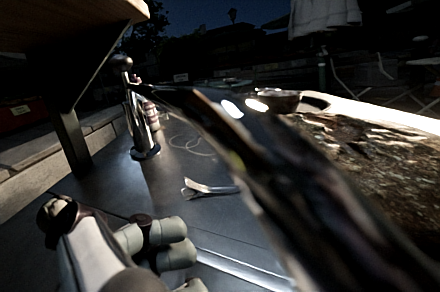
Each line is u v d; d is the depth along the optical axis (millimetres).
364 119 134
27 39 159
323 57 1234
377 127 126
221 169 199
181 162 227
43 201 190
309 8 1116
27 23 124
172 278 118
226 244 114
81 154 241
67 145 232
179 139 305
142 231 82
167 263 82
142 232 81
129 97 220
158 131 365
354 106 336
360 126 132
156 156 254
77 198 186
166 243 83
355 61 1629
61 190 205
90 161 255
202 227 130
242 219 132
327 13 1062
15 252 133
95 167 249
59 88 219
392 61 2001
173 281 119
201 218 138
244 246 111
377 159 108
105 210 163
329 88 2228
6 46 171
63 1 100
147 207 158
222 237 119
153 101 61
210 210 144
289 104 324
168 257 83
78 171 240
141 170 222
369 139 117
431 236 87
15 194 792
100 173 231
